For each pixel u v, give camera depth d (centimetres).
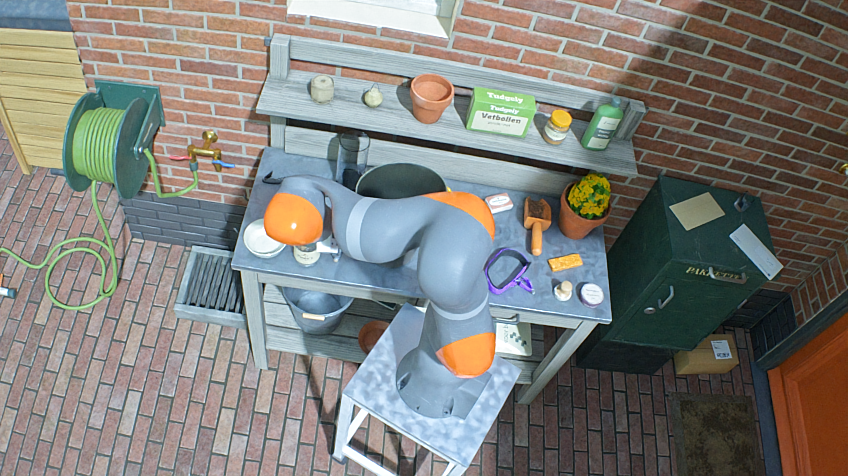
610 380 297.3
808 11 167.8
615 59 192.5
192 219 275.1
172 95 213.9
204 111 220.2
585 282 218.5
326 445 256.3
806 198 238.0
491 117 196.6
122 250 285.7
